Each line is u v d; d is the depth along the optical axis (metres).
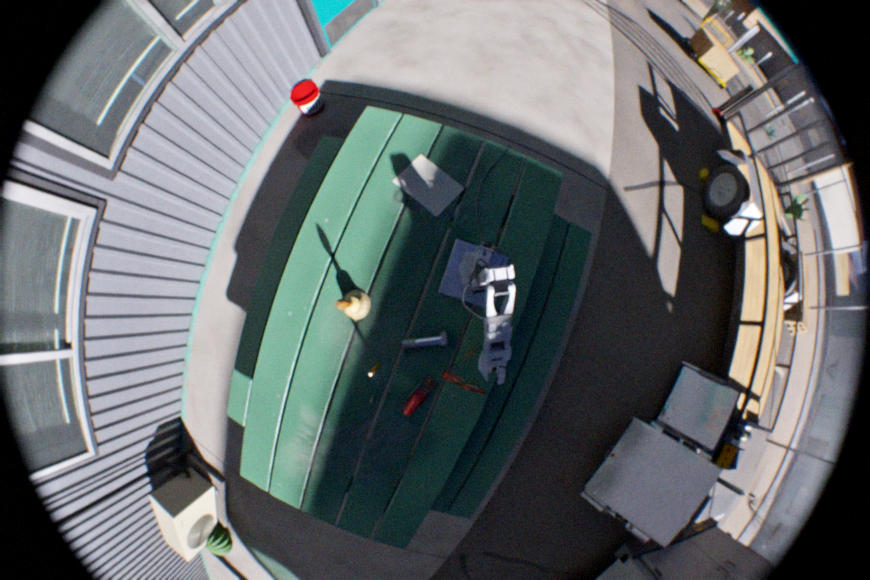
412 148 0.748
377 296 0.730
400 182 0.742
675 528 0.564
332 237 0.737
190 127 0.869
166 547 0.780
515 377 1.009
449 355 0.724
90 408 0.496
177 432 1.362
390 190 0.742
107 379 0.668
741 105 0.819
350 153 0.747
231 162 1.324
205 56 0.650
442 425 0.716
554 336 1.015
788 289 1.014
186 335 1.427
